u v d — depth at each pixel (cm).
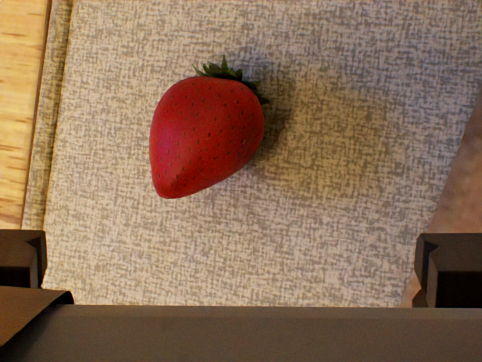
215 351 12.0
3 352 11.9
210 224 29.3
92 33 30.8
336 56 28.0
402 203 27.3
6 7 32.0
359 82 27.8
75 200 31.0
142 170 30.2
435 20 27.0
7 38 32.0
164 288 29.8
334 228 28.0
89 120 30.8
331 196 28.0
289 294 28.4
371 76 27.6
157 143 27.2
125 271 30.3
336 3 28.0
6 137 31.9
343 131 27.9
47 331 12.3
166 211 29.8
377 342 12.2
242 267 28.9
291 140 28.4
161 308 13.0
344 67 27.9
